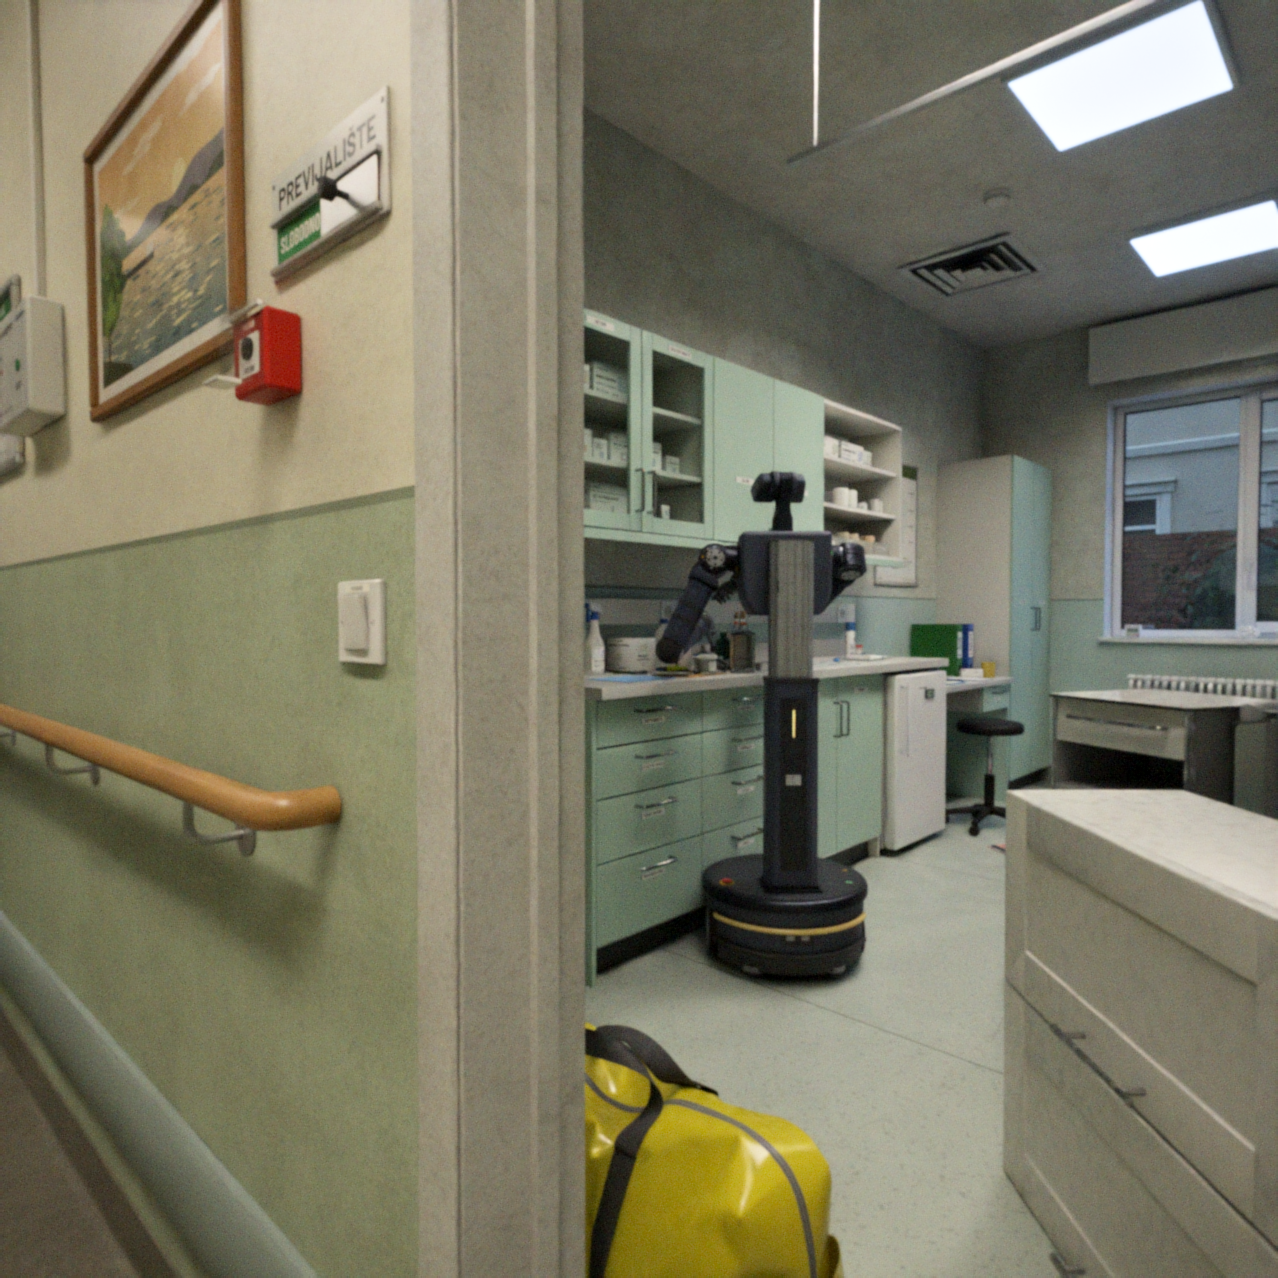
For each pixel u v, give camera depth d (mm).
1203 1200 1079
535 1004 811
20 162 1846
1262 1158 977
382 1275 864
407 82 790
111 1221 1512
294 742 983
